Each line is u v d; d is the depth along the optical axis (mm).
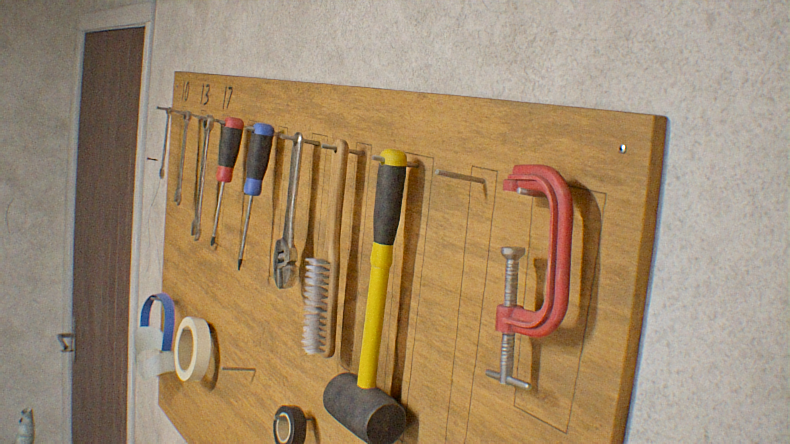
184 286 1597
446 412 847
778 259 542
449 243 857
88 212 2509
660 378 628
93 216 2442
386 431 870
